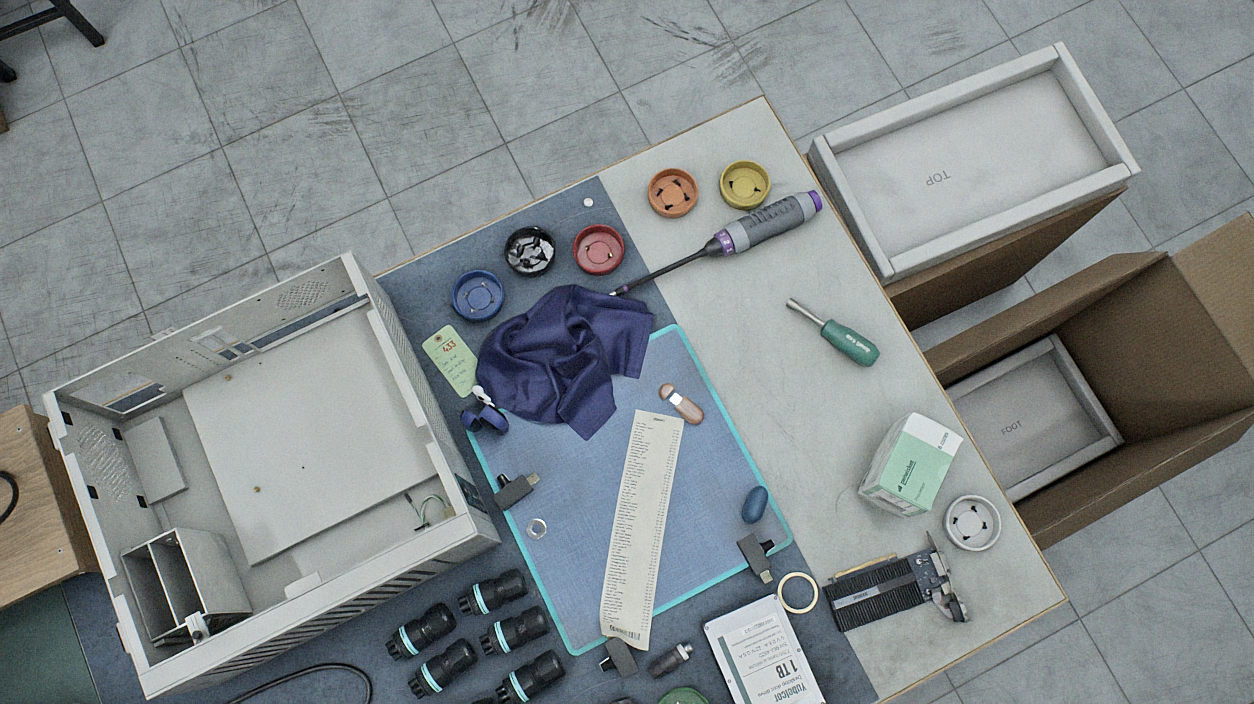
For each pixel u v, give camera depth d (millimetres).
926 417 1140
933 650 1179
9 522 1104
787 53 2273
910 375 1270
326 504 1212
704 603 1195
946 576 1190
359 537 1219
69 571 1089
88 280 2146
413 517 1225
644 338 1280
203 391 1253
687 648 1167
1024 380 2030
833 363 1275
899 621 1189
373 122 2239
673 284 1307
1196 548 1963
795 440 1249
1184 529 1974
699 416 1240
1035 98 1629
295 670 1180
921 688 1900
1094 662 1908
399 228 2169
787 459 1243
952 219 1573
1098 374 1949
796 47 2277
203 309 2124
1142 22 2285
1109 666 1906
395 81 2266
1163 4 2298
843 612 1177
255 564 1202
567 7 2313
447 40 2293
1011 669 1907
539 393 1263
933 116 1622
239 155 2221
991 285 1975
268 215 2181
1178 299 1610
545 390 1264
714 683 1170
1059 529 1510
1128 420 1920
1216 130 2209
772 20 2297
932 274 1575
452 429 1256
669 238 1324
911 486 1118
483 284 1300
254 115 2248
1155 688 1894
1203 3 2297
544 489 1232
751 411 1260
